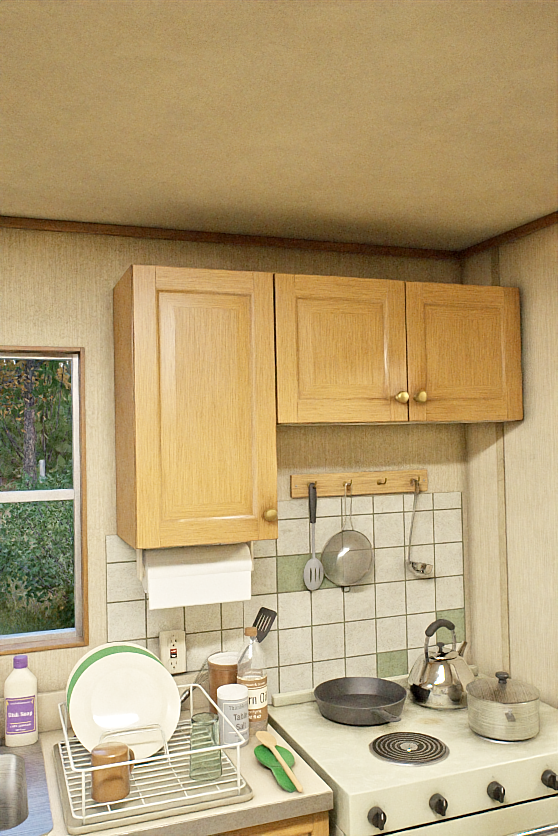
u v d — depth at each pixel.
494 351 2.197
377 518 2.407
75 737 1.898
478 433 2.466
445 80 1.302
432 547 2.474
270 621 2.160
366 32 1.141
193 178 1.767
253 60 1.219
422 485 2.454
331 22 1.111
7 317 2.038
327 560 2.342
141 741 1.768
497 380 2.200
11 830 1.497
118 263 2.147
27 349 2.048
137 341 1.830
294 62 1.228
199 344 1.885
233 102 1.370
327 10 1.080
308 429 2.337
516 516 2.290
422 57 1.221
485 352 2.183
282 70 1.254
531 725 1.872
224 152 1.610
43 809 1.580
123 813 1.556
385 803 1.650
